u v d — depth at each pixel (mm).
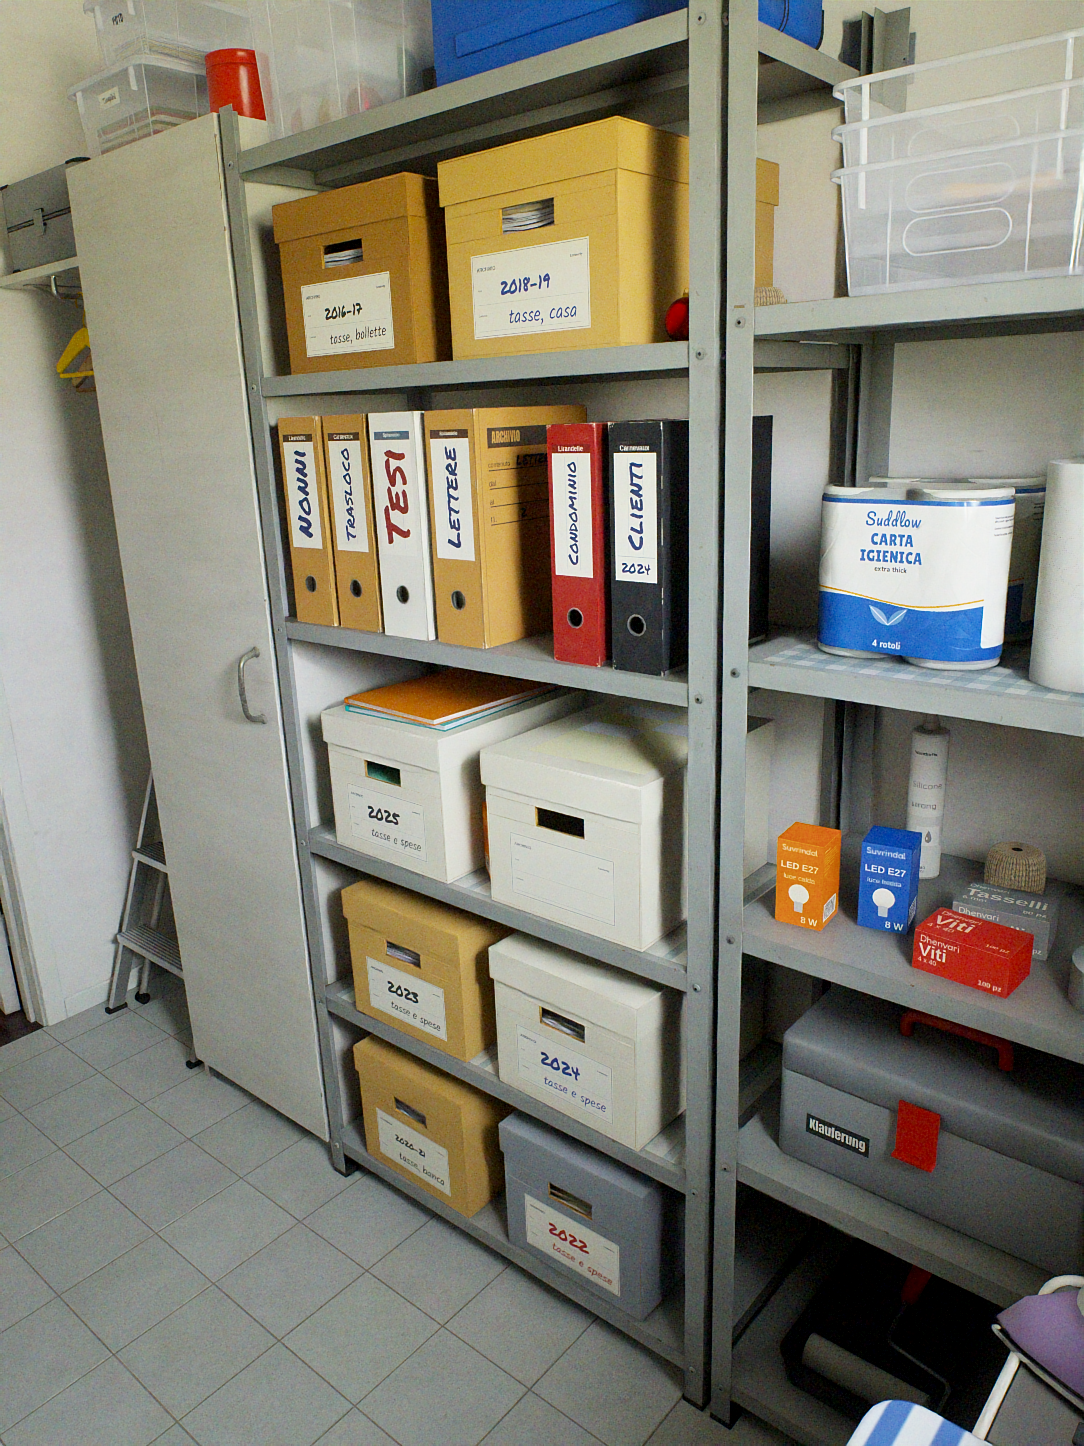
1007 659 1216
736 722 1285
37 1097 2480
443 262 1516
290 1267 1951
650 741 1612
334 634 1764
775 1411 1531
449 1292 1881
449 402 2019
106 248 1929
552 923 1593
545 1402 1661
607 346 1286
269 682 1920
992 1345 1621
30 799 2653
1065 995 1182
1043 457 1362
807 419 1560
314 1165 2220
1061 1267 1235
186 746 2175
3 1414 1669
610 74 1321
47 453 2549
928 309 1026
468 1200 1923
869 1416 678
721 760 1344
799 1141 1447
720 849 1347
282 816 2000
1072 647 1064
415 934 1827
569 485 1386
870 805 1646
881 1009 1472
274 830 2031
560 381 1812
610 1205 1669
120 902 2892
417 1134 1978
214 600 1974
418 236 1472
